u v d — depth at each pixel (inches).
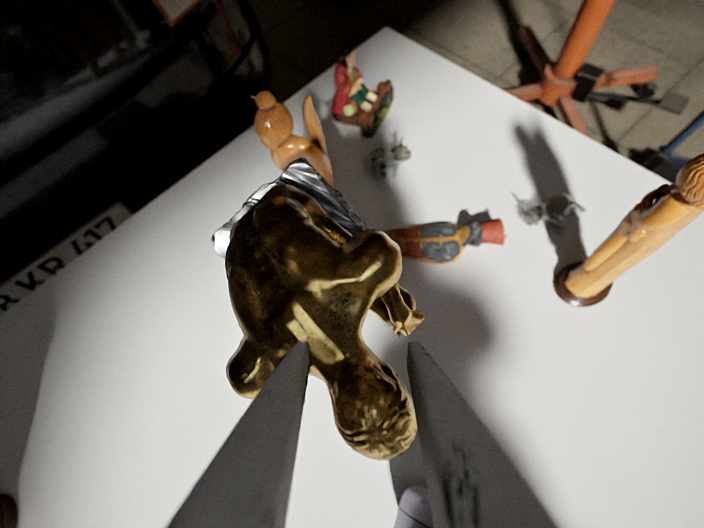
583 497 18.09
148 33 30.83
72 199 33.92
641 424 19.04
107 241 27.63
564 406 19.77
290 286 6.53
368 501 19.04
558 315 21.73
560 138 26.75
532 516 3.54
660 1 74.69
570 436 19.19
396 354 21.88
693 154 59.85
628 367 20.19
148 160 36.44
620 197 24.33
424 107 29.42
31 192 31.43
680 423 18.87
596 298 21.18
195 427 21.50
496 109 28.51
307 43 81.87
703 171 12.32
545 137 26.94
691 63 67.41
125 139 33.99
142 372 23.21
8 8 25.05
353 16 83.85
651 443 18.66
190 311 24.53
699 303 21.11
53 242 35.18
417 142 28.09
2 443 22.40
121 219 38.20
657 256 22.47
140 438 21.60
